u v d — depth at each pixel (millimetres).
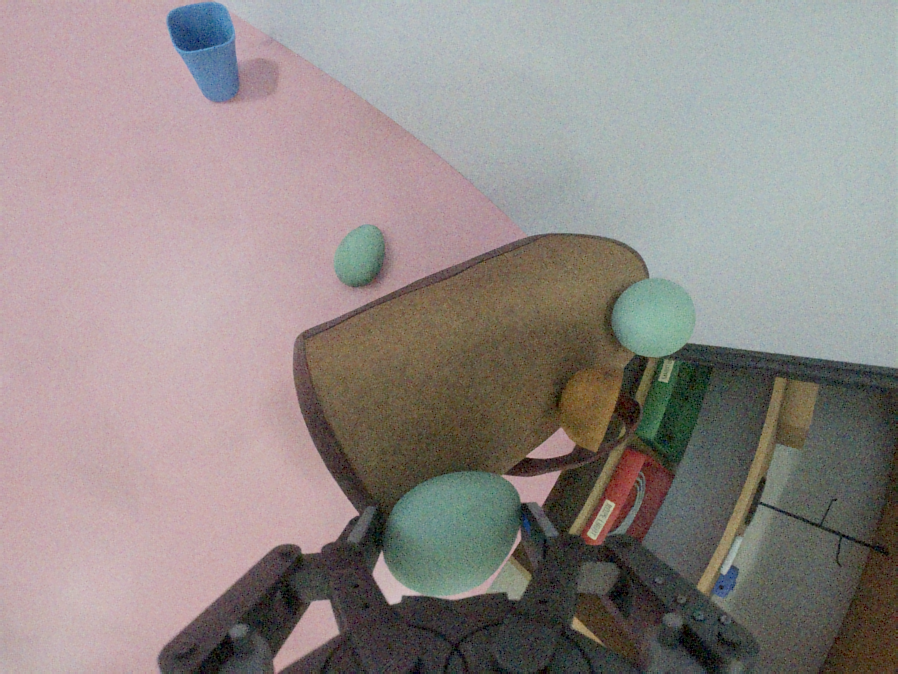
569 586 61
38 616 193
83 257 218
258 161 297
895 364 183
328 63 290
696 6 102
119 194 227
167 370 281
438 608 64
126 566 258
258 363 333
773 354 328
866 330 188
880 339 181
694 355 449
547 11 153
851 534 357
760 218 197
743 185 185
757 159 158
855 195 121
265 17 235
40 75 153
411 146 379
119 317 247
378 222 376
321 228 346
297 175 322
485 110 282
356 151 348
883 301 155
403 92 303
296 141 313
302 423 364
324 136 326
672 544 707
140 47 198
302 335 264
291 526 368
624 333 178
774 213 183
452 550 105
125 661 247
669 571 62
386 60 261
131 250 245
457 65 238
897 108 73
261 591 63
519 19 168
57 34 150
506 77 229
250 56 261
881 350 188
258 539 347
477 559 106
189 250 278
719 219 233
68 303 215
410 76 274
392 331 188
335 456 133
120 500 256
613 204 314
